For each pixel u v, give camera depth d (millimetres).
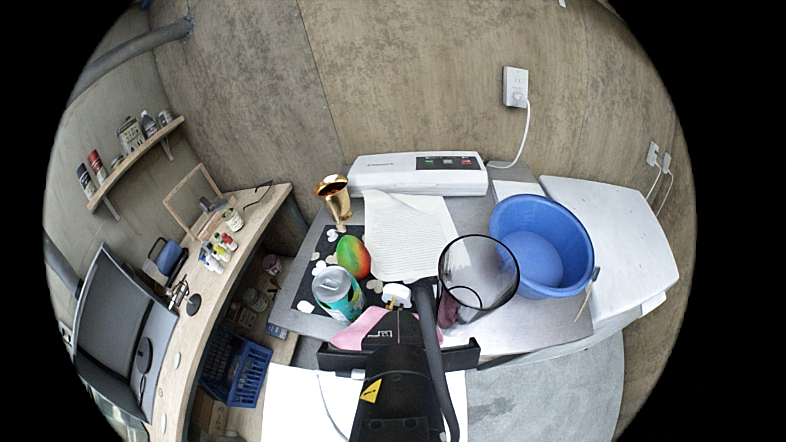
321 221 556
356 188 555
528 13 201
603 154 389
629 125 223
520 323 264
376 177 536
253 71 505
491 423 555
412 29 367
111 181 296
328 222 546
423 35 374
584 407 301
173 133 665
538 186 450
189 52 391
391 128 619
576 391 426
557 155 499
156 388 236
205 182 942
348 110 597
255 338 972
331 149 721
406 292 312
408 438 53
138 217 525
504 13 240
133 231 496
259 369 821
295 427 227
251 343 767
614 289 201
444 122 562
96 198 225
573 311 231
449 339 286
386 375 112
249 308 1128
